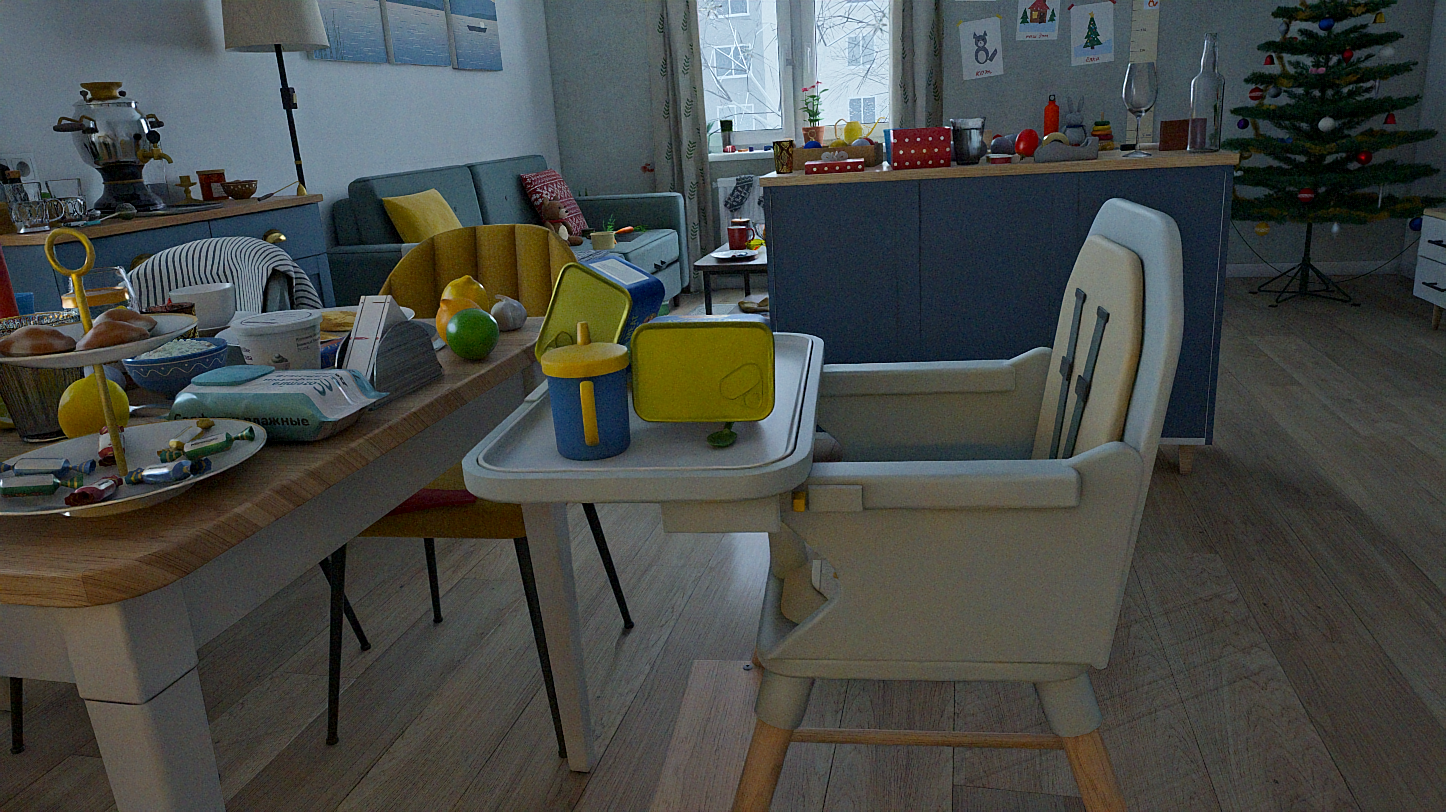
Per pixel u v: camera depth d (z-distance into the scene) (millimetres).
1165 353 749
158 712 743
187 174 3138
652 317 1062
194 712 778
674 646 1977
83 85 2579
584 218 5402
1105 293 869
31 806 1618
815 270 2717
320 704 1855
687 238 5719
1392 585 2027
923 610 830
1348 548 2197
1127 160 2449
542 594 1509
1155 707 1681
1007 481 773
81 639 724
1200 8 4992
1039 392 1088
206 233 2676
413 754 1688
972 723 1671
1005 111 5346
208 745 792
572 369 799
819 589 942
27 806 1619
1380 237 5091
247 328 1052
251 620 2201
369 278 3643
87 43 2778
